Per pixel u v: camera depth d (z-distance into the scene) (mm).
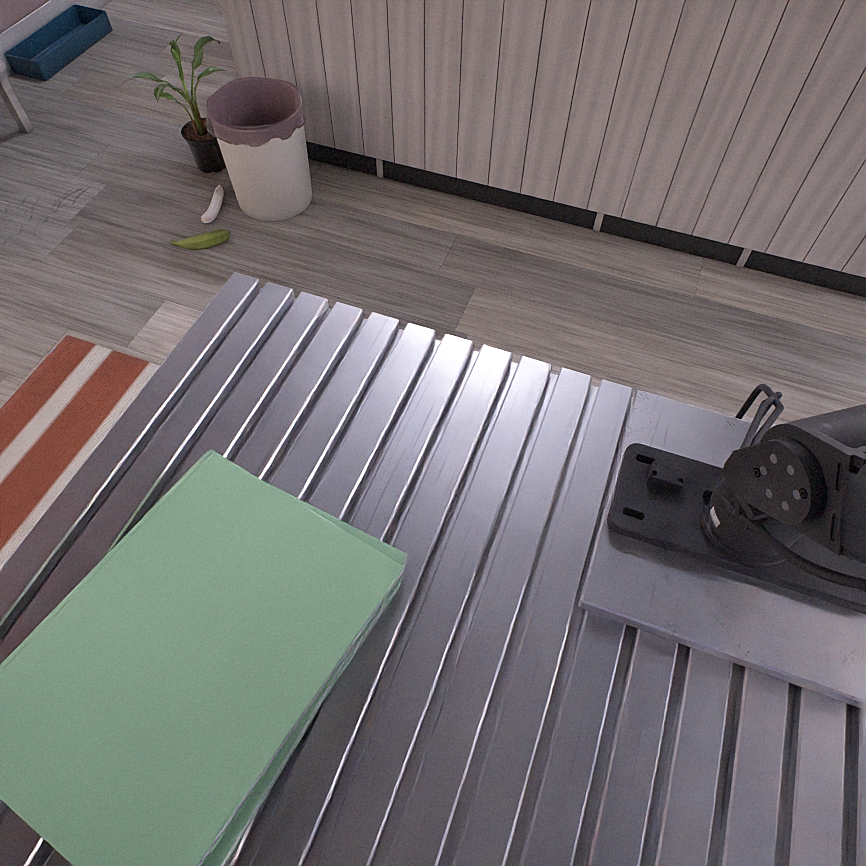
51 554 476
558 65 1616
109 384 1631
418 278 1858
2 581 464
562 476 530
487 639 446
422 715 420
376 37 1724
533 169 1865
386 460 522
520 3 1536
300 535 446
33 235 1935
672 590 452
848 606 444
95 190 2052
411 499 517
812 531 366
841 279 1822
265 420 542
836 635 437
